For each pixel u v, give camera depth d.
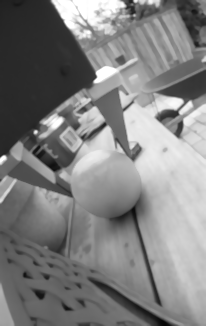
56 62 0.077
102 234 0.181
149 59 3.957
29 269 0.055
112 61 3.844
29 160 0.131
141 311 0.100
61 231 0.206
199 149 1.510
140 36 3.557
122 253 0.149
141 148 0.266
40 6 0.051
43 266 0.071
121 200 0.146
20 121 0.087
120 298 0.116
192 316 0.081
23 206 0.151
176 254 0.122
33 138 0.816
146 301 0.098
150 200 0.180
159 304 0.106
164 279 0.111
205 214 0.133
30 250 0.079
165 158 0.218
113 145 0.338
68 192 0.168
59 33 0.066
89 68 0.087
